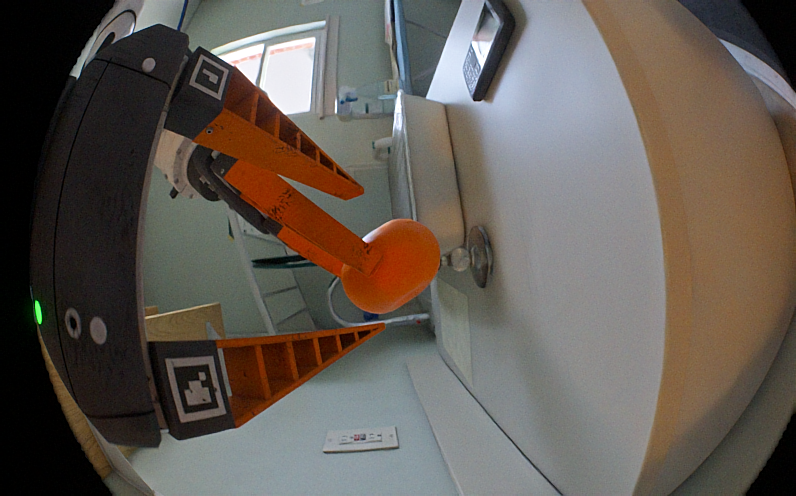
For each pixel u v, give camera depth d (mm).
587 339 204
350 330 144
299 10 1419
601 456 170
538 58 212
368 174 1442
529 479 256
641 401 141
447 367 707
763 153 200
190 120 84
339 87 1440
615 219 168
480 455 327
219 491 222
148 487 133
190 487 202
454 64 423
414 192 447
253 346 88
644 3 160
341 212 1412
